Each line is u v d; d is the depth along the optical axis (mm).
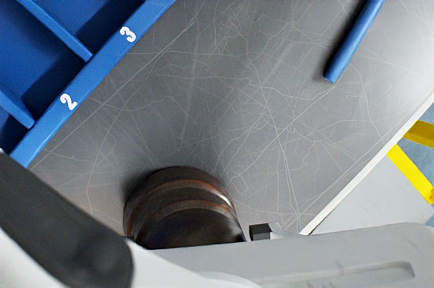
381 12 285
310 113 289
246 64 276
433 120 1388
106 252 67
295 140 291
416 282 129
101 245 69
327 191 302
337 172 300
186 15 265
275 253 166
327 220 1096
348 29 283
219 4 267
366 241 167
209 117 278
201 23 267
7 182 66
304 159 294
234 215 246
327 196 303
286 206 298
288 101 285
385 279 140
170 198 241
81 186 273
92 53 242
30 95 253
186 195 241
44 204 71
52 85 254
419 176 1255
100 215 278
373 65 291
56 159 267
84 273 57
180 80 271
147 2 236
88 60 238
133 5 253
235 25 271
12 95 244
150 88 269
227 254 169
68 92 238
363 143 300
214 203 238
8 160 73
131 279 65
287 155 292
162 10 239
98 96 265
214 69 273
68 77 255
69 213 74
